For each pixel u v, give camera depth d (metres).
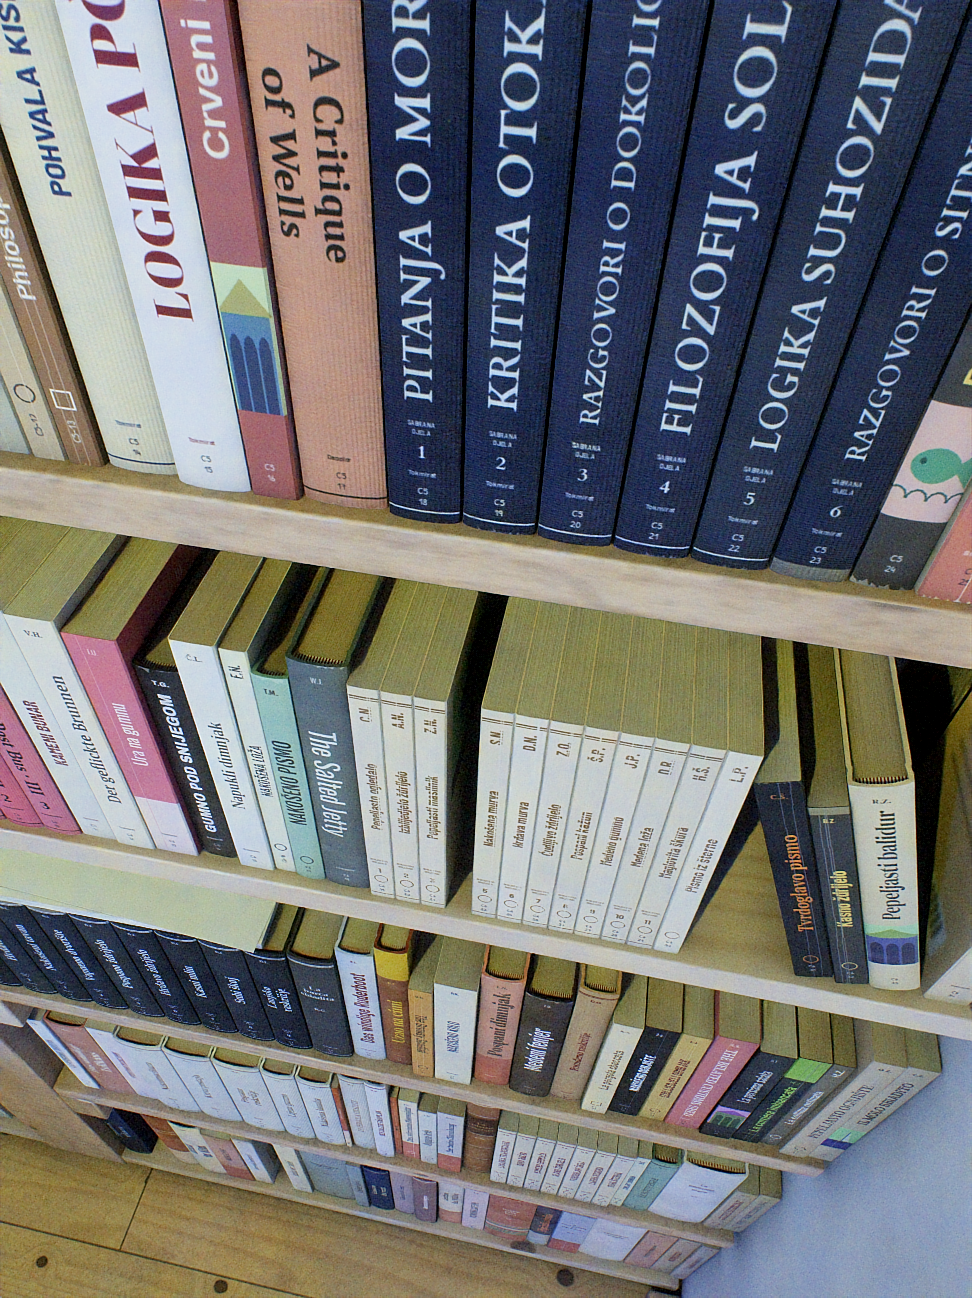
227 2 0.215
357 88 0.226
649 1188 0.897
